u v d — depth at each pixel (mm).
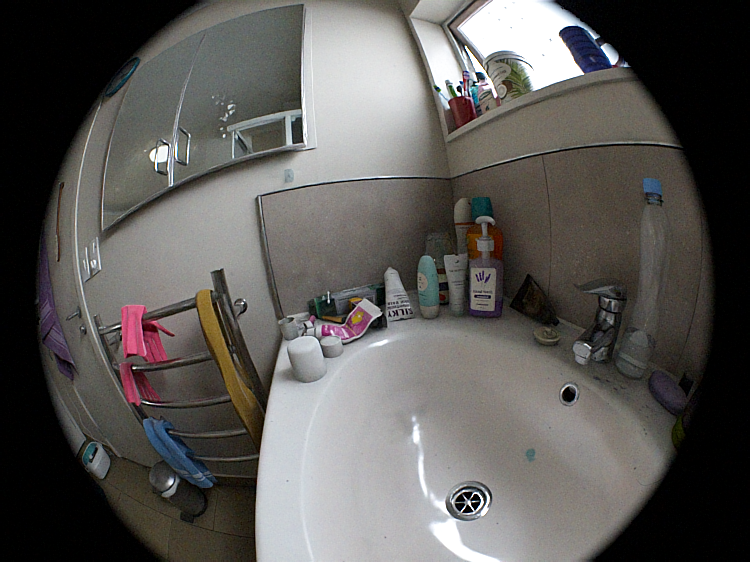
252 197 417
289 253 468
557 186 237
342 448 204
